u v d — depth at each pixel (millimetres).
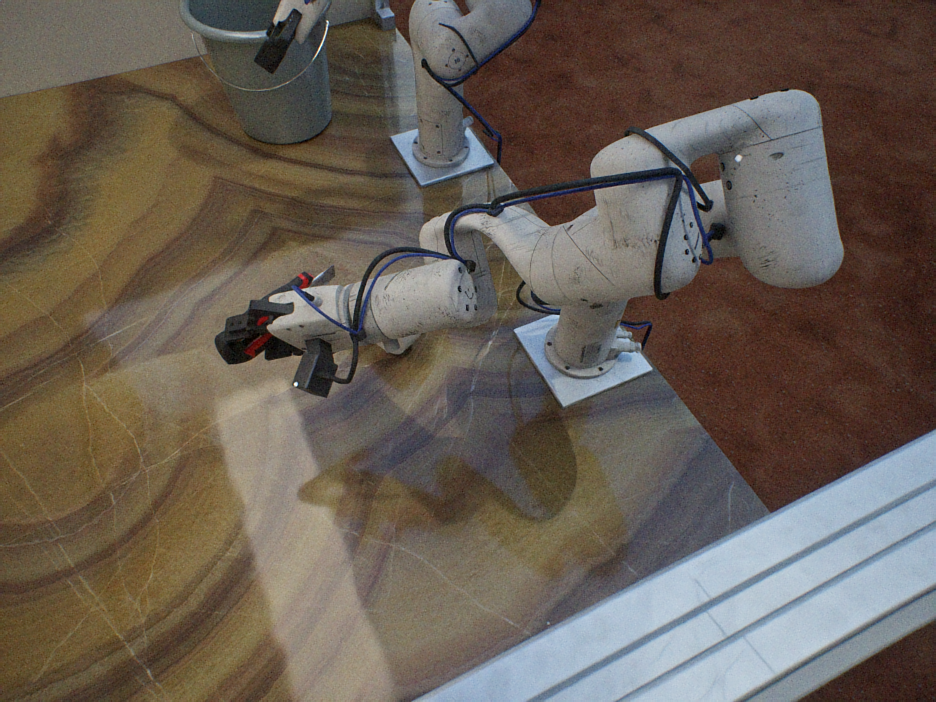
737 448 2020
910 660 1681
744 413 2092
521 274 659
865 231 2576
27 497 943
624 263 573
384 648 829
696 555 207
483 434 1005
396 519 925
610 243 579
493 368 1078
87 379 1060
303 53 1257
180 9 1214
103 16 1457
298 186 1337
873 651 191
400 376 1067
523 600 864
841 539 219
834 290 2397
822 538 210
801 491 1940
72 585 872
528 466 975
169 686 803
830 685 1643
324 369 745
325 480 959
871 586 202
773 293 2387
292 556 895
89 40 1481
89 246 1231
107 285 1176
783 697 184
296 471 968
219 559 893
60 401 1035
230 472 967
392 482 958
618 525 924
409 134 1423
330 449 989
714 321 2310
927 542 210
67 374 1065
